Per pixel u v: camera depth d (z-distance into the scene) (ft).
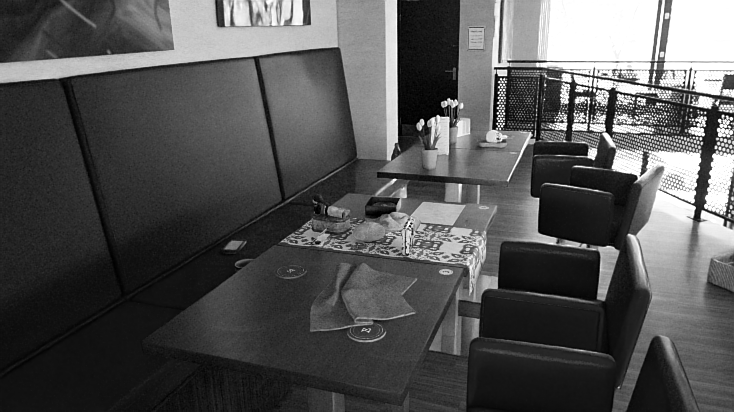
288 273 5.613
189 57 9.565
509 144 11.362
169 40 8.813
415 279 5.436
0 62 6.292
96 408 5.439
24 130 6.402
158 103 8.399
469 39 26.719
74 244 6.938
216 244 9.547
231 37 10.651
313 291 5.263
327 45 14.654
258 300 5.111
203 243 9.210
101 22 7.550
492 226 16.920
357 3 14.766
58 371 6.041
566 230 8.899
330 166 13.770
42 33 6.744
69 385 5.797
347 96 14.949
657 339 4.183
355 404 9.124
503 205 18.827
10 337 6.133
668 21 35.223
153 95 8.314
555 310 5.305
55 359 6.262
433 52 28.746
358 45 15.080
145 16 8.292
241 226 10.260
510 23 30.493
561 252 6.522
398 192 14.572
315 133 13.084
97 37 7.509
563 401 4.478
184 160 8.859
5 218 6.137
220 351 4.320
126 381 5.847
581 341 5.304
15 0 6.391
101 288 7.289
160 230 8.311
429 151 9.428
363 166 14.496
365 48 15.040
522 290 6.691
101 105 7.431
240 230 10.205
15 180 6.268
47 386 5.786
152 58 8.746
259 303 5.056
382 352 4.265
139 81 8.078
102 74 7.502
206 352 4.311
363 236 6.351
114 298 7.481
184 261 8.826
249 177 10.510
